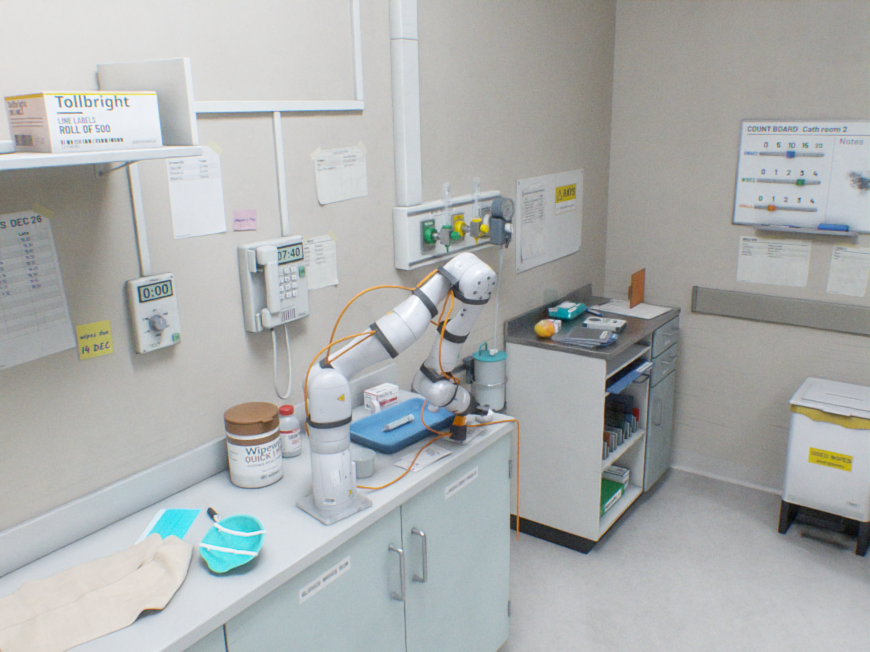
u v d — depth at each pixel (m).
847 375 3.328
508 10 2.779
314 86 2.058
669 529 3.329
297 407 2.160
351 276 2.295
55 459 1.614
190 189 1.786
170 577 1.505
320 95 2.081
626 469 3.472
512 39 2.830
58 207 1.539
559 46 3.129
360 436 2.088
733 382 3.623
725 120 3.359
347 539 1.708
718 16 3.274
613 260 3.821
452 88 2.570
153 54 1.659
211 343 1.904
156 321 1.709
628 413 3.361
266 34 1.901
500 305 3.050
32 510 1.589
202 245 1.838
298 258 2.045
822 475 3.113
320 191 2.133
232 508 1.788
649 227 3.674
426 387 1.891
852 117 3.081
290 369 2.097
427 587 2.040
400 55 2.269
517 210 3.038
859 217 3.140
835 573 3.002
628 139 3.628
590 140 3.498
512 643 2.640
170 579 1.501
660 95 3.493
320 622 1.693
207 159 1.812
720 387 3.665
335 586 1.717
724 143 3.385
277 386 2.016
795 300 3.353
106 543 1.652
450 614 2.163
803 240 3.296
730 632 2.678
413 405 2.346
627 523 3.382
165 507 1.797
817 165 3.182
